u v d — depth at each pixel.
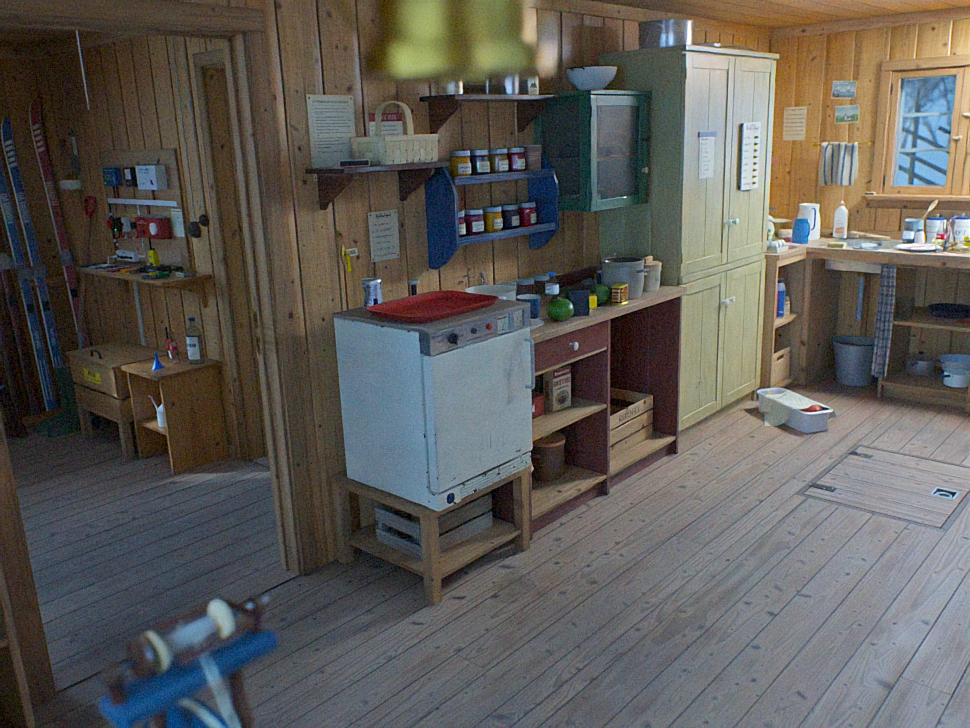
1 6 2.201
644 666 2.633
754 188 4.644
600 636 2.797
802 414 4.543
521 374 3.129
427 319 2.816
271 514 3.806
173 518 3.803
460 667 2.662
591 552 3.355
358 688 2.579
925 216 5.007
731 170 4.394
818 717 2.379
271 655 2.762
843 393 5.191
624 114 3.869
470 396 2.932
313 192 3.040
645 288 4.040
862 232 5.438
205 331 4.458
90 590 3.211
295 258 3.027
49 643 2.876
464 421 2.928
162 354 4.616
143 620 2.994
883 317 4.935
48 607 3.102
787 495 3.801
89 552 3.513
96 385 4.596
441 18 0.645
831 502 3.715
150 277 4.178
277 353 3.026
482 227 3.556
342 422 3.303
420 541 3.113
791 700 2.453
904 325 5.251
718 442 4.467
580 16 4.042
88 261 5.012
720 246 4.444
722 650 2.698
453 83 3.278
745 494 3.828
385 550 3.226
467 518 3.276
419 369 2.807
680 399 4.349
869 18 5.133
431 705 2.490
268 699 2.545
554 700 2.491
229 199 4.118
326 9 2.966
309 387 3.162
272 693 2.571
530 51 0.663
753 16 4.888
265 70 2.804
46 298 5.177
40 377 5.184
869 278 5.489
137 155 4.487
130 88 4.413
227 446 4.518
